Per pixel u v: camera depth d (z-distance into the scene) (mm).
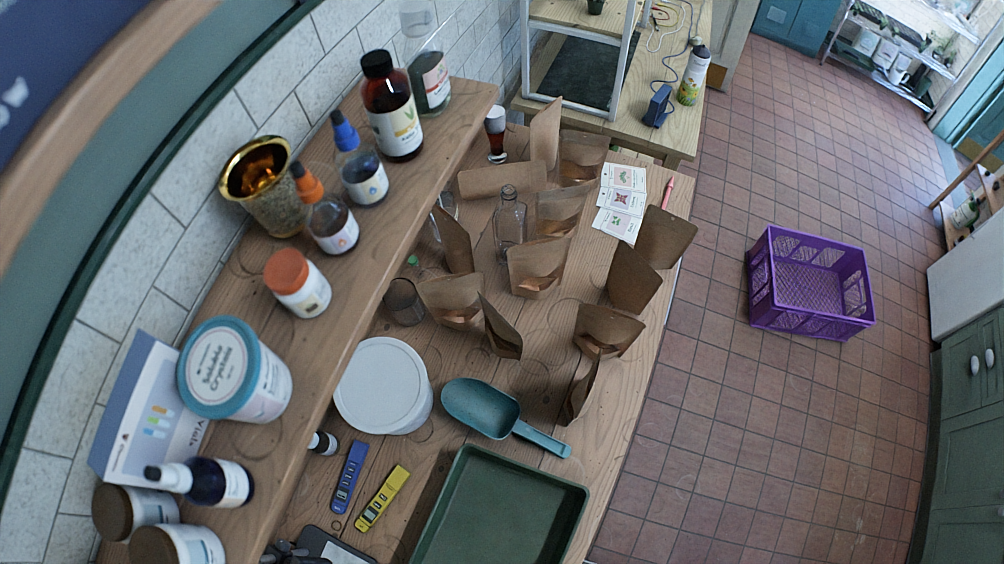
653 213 832
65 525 298
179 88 350
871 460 1468
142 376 314
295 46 479
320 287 442
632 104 1225
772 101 2432
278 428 413
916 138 2306
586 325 802
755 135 2297
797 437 1575
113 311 352
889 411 1549
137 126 319
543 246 794
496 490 794
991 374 1083
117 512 289
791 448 1559
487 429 833
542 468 808
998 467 883
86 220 296
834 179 2142
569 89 1258
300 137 564
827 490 1453
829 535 1361
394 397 752
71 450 312
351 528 772
